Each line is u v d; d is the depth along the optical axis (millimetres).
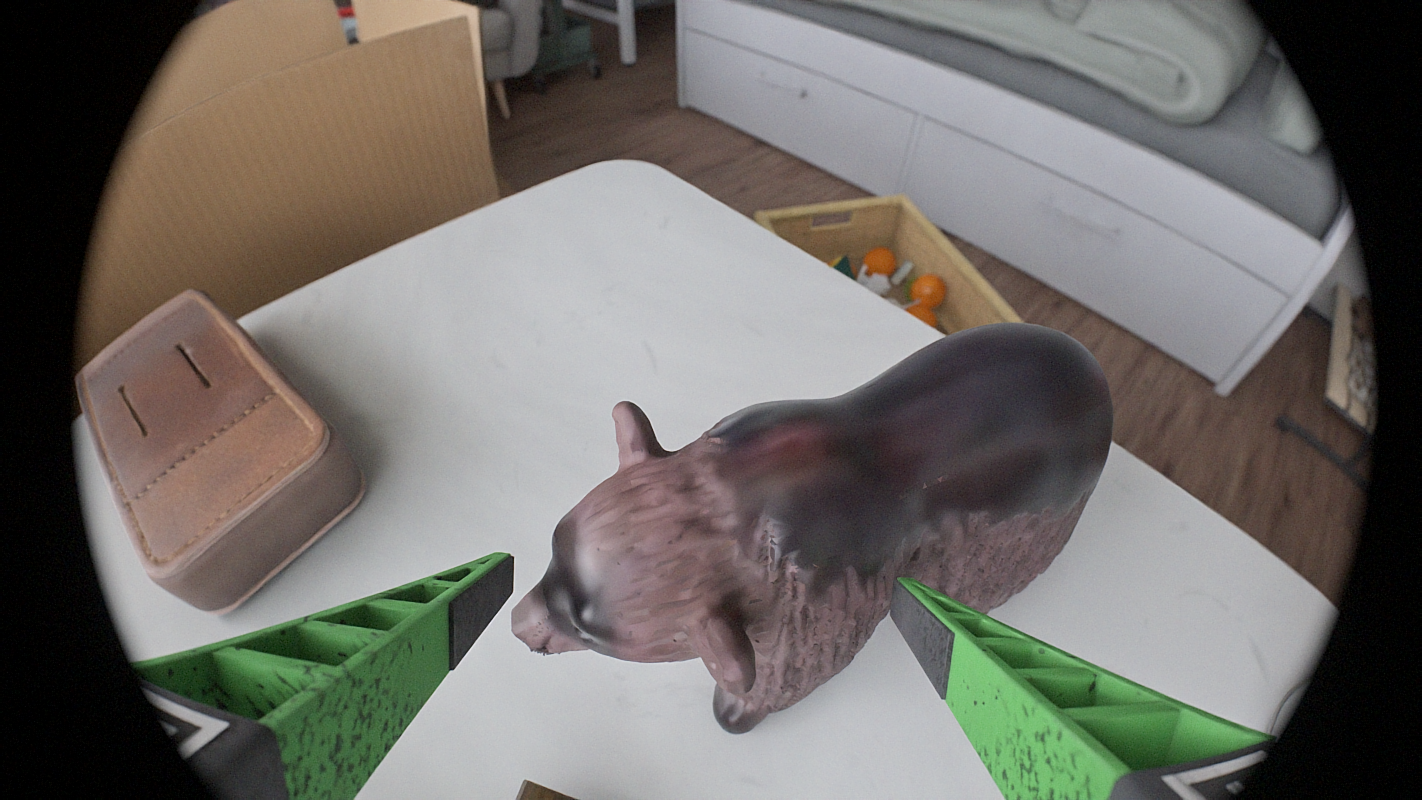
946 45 1385
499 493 229
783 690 148
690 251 343
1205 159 1087
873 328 303
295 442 194
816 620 129
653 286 320
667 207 375
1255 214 1036
